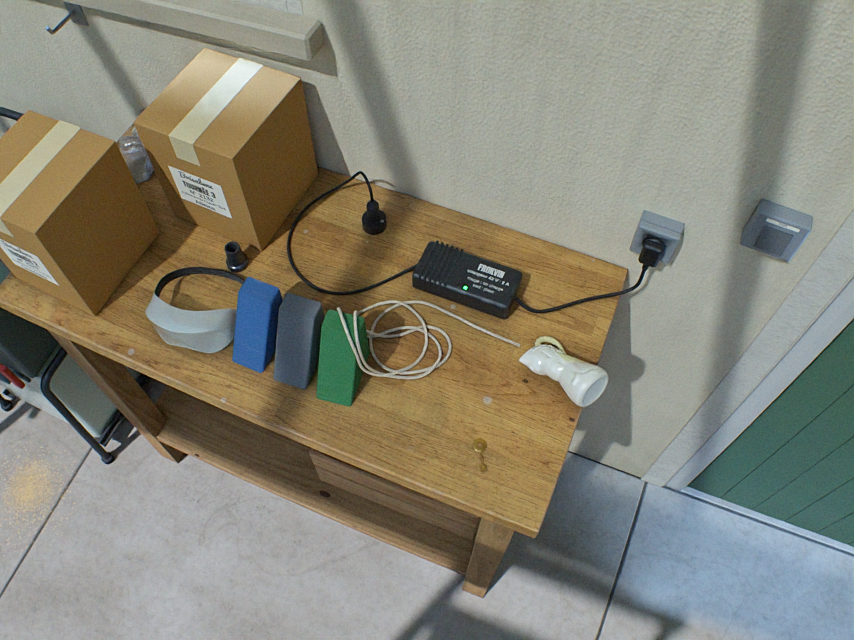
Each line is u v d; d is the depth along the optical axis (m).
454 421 1.105
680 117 0.944
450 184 1.263
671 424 1.644
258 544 1.869
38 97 1.577
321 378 1.105
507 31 0.945
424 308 1.206
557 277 1.237
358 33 1.053
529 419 1.105
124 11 1.135
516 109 1.056
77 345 1.379
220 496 1.935
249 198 1.153
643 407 1.632
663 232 1.094
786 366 1.291
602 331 1.183
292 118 1.177
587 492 1.938
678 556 1.844
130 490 1.940
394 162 1.275
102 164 1.076
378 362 1.151
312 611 1.782
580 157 1.084
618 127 1.004
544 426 1.099
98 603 1.781
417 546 1.673
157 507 1.916
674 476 1.872
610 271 1.243
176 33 1.210
